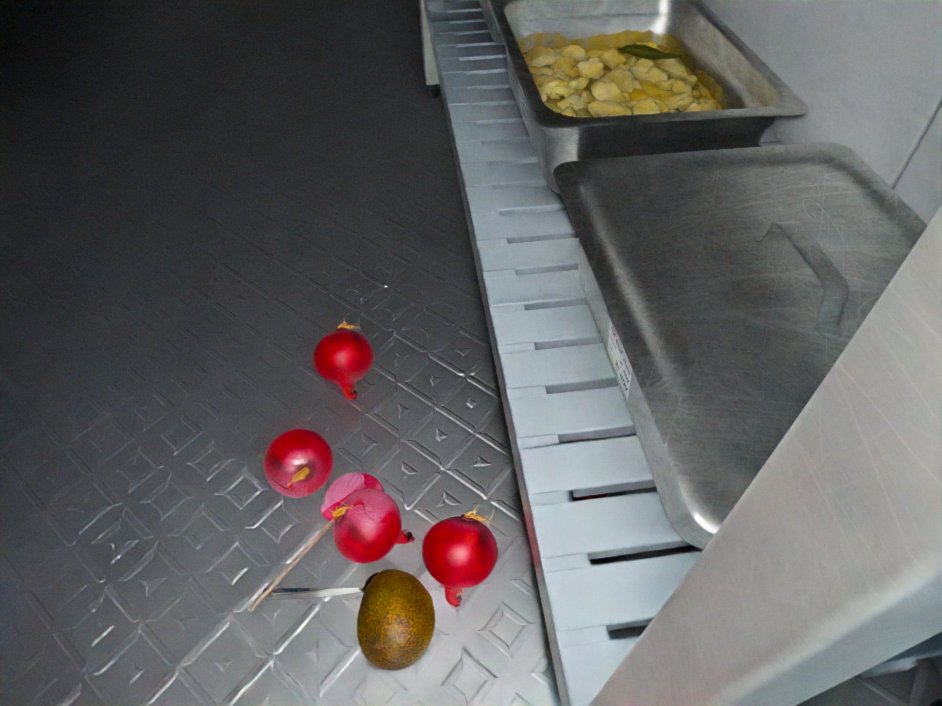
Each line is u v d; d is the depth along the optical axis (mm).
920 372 69
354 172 1093
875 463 78
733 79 655
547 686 549
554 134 569
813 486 92
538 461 430
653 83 688
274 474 632
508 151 693
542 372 483
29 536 646
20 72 1409
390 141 1160
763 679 114
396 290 891
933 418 67
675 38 772
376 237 971
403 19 1553
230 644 575
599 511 405
